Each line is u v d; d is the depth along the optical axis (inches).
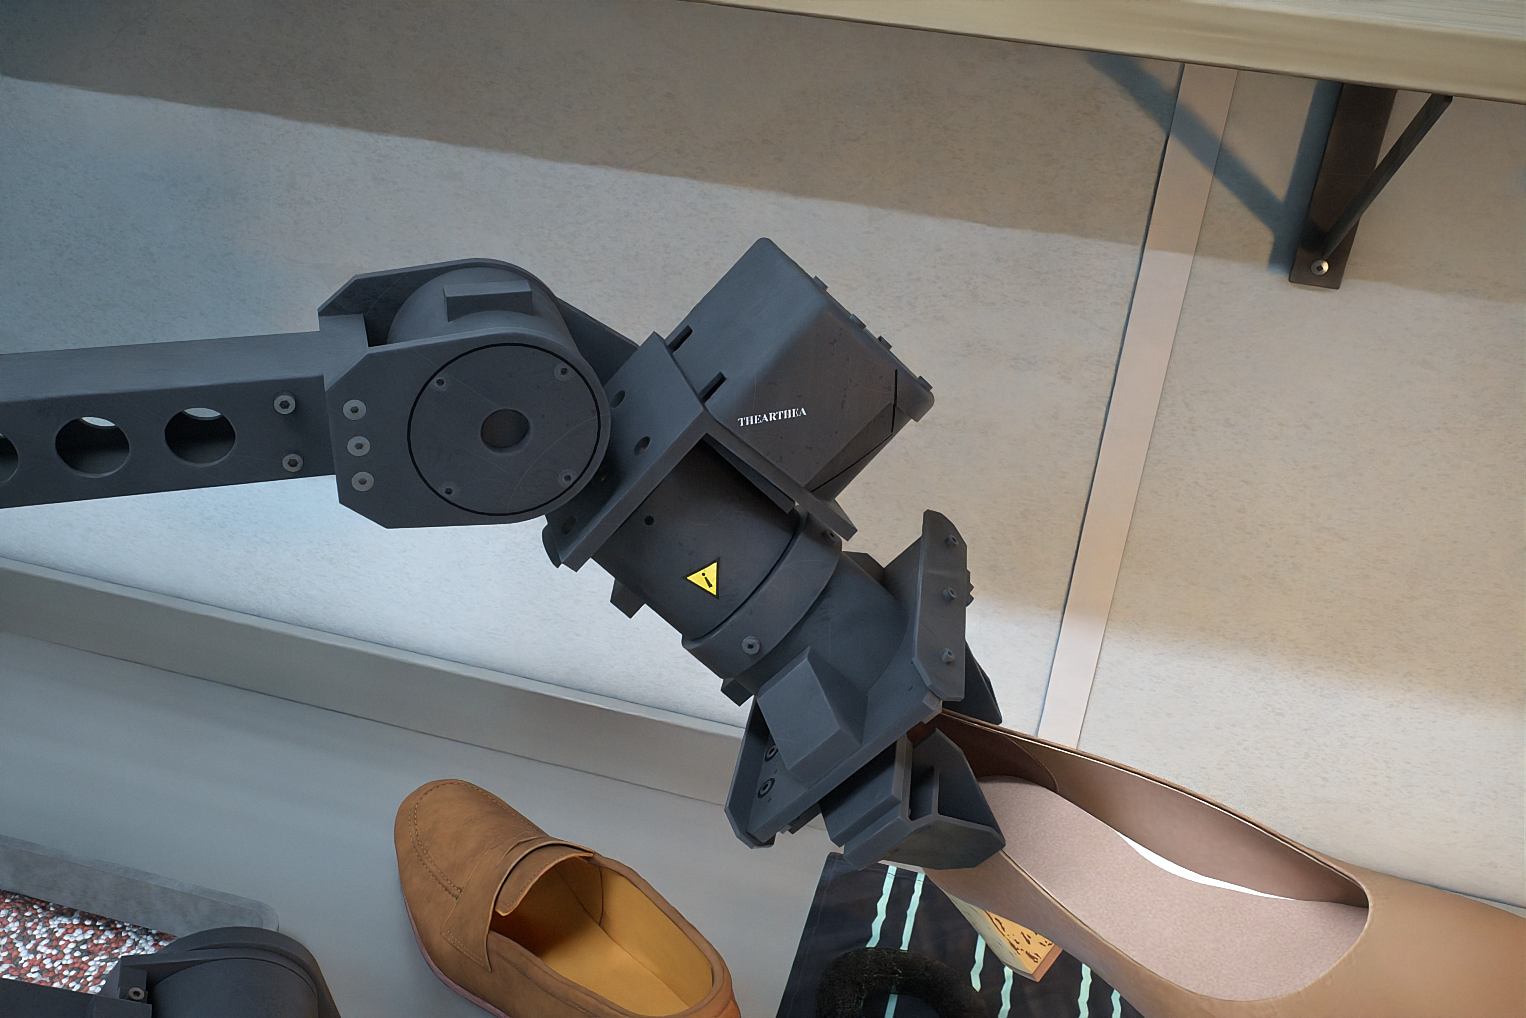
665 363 16.92
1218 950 17.33
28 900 30.35
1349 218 23.43
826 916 32.45
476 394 14.67
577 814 34.93
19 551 39.07
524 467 15.28
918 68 26.43
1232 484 28.60
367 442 14.55
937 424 29.74
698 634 17.35
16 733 36.03
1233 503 28.78
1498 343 25.93
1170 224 26.46
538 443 15.18
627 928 29.83
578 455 15.41
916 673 16.47
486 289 15.12
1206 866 18.17
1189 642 30.55
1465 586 28.27
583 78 28.29
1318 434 27.63
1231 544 29.21
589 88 28.35
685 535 16.67
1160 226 26.53
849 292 28.89
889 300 28.74
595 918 31.13
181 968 20.20
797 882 33.40
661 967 28.96
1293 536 28.77
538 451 15.23
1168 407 28.20
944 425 29.71
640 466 15.97
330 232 31.56
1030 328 28.21
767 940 31.69
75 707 37.14
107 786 34.53
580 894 31.68
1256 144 25.45
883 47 26.42
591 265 30.19
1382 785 30.91
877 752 16.21
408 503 15.05
